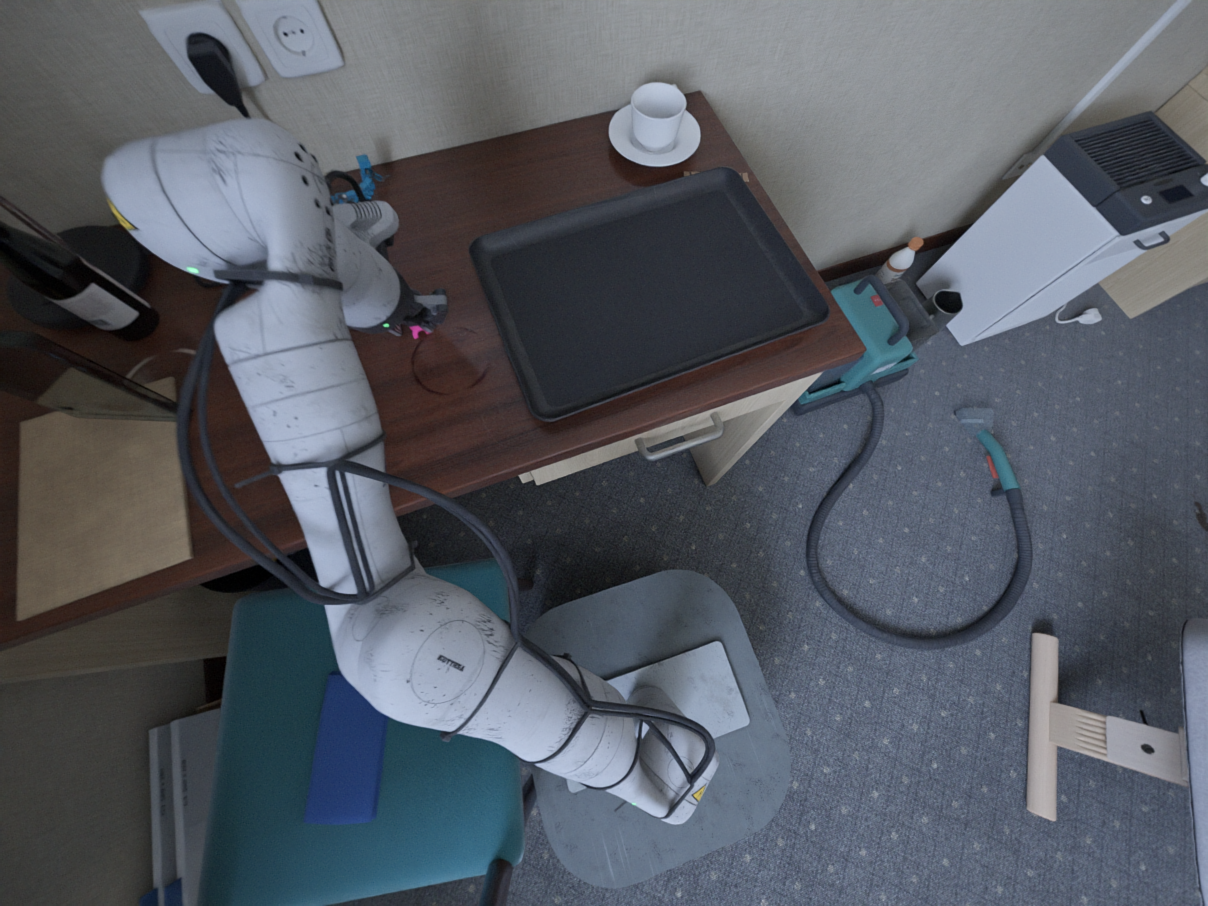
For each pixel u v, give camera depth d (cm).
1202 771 77.5
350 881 63.2
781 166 102.5
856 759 110.0
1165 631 121.9
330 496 28.5
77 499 51.6
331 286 28.5
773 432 138.9
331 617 33.9
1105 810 107.7
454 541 125.3
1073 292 134.0
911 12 80.2
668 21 67.7
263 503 52.4
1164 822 107.2
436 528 126.4
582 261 64.8
